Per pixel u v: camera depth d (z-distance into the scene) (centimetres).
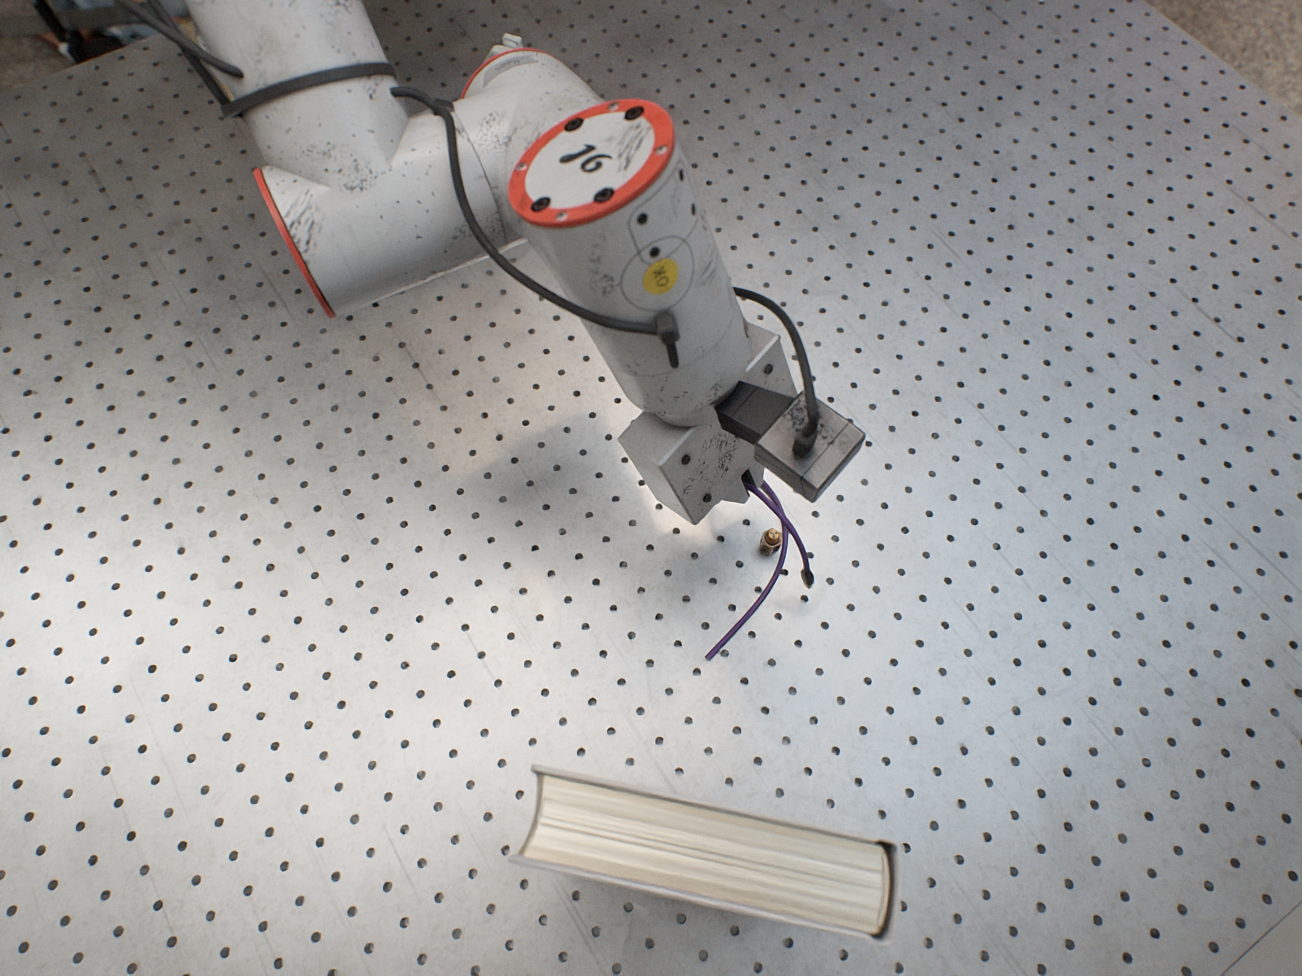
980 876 56.7
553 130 39.3
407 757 59.4
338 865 56.7
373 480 67.8
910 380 71.8
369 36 41.2
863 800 58.5
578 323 73.9
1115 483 68.1
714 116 83.6
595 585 65.7
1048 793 58.8
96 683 61.4
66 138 81.6
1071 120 83.4
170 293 74.8
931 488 67.8
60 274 75.4
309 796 58.4
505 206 43.5
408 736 60.0
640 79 85.5
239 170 80.4
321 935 55.1
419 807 58.1
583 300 39.5
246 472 68.0
